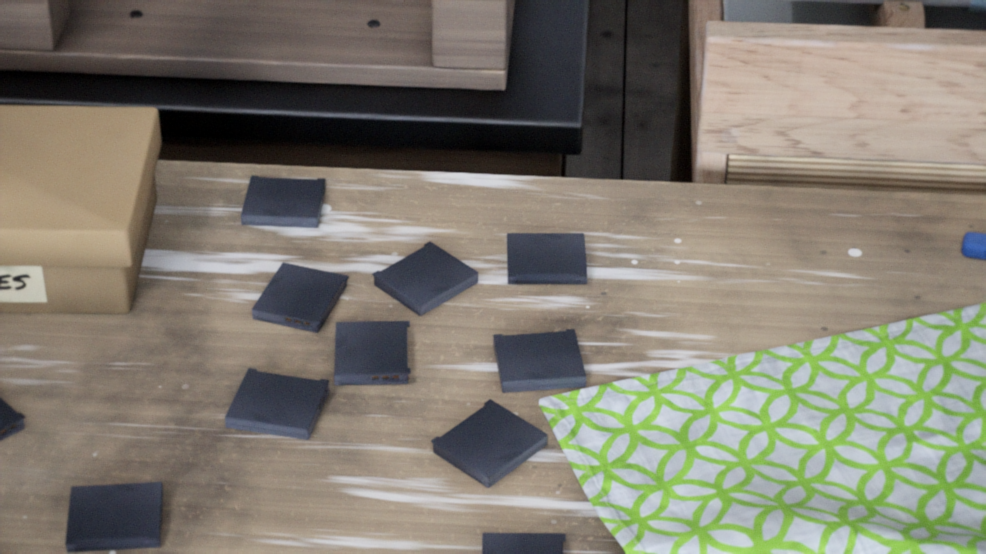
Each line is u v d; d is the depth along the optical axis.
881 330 1.032
